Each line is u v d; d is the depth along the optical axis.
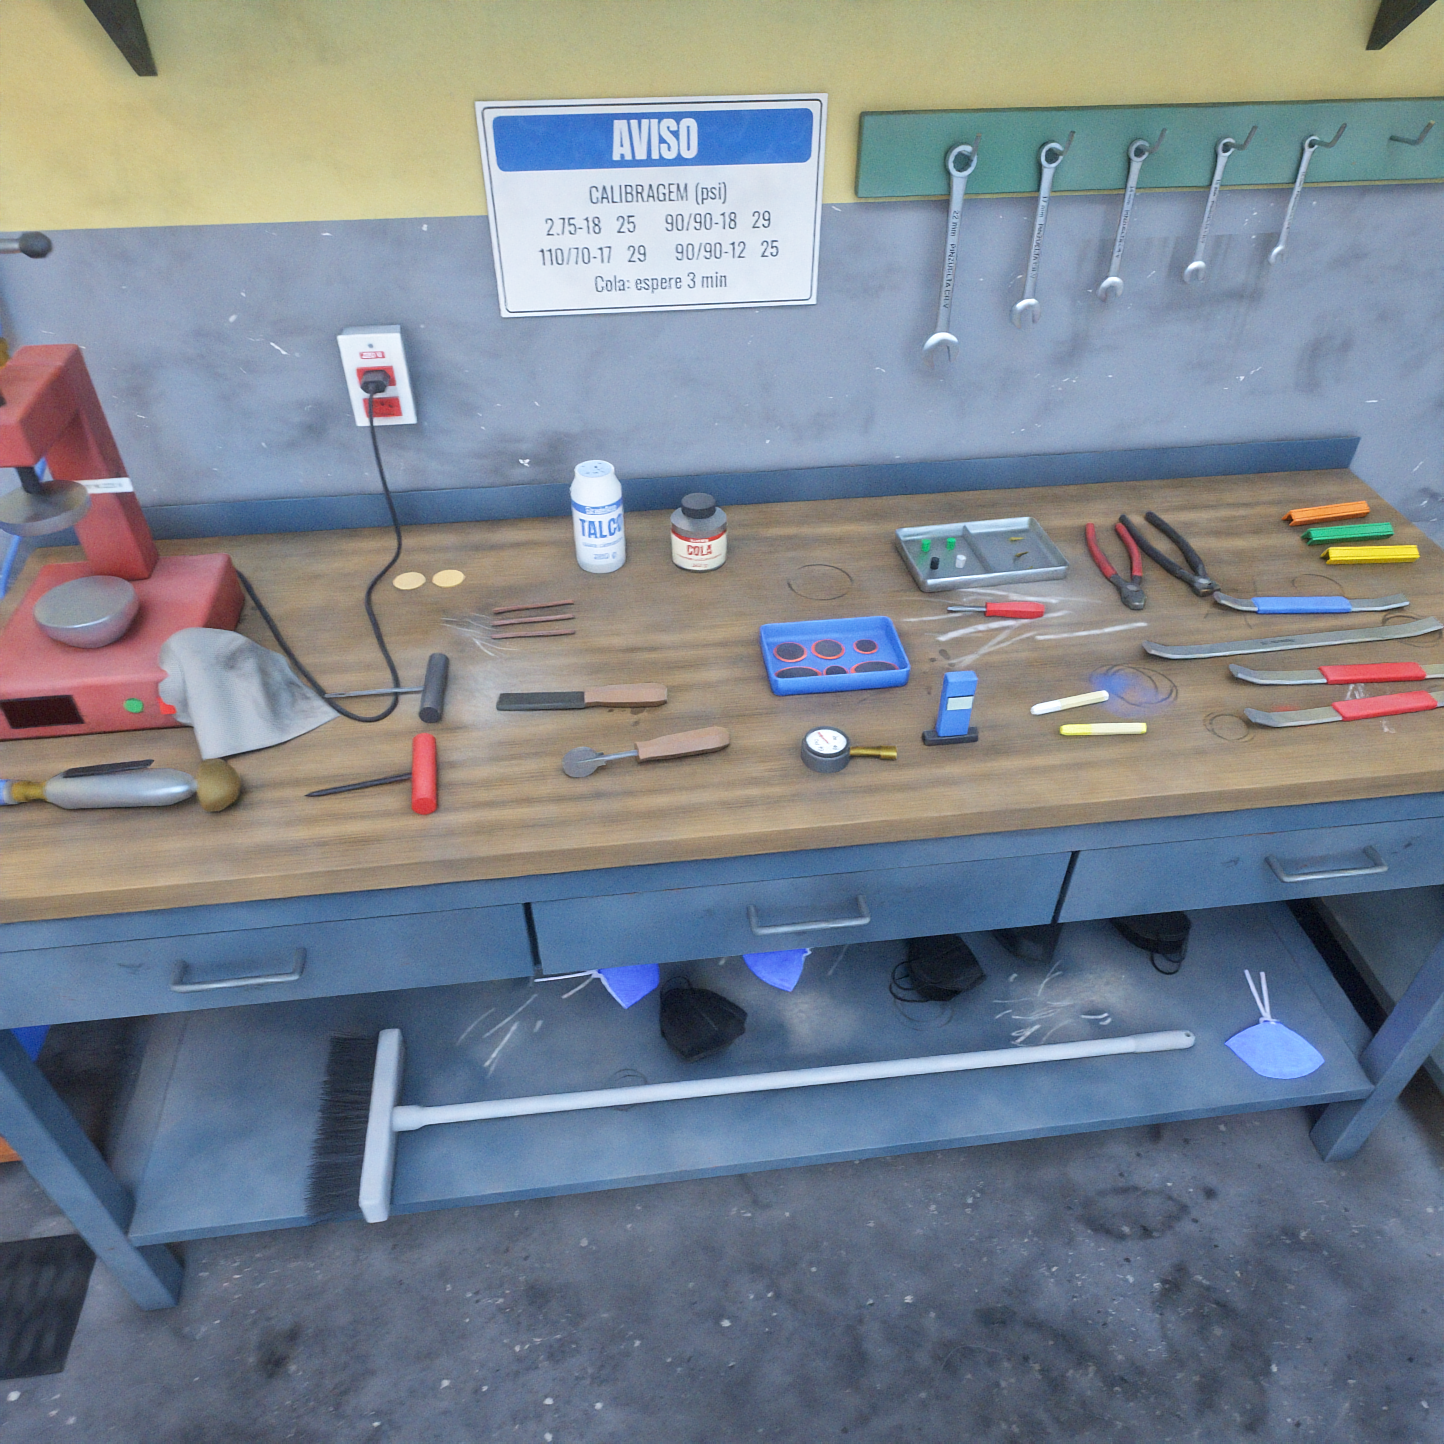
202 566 1.333
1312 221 1.451
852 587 1.440
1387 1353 1.581
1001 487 1.637
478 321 1.399
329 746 1.202
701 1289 1.644
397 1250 1.686
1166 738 1.217
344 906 1.116
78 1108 1.863
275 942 1.143
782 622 1.380
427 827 1.111
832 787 1.156
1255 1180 1.775
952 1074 1.669
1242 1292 1.644
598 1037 1.716
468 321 1.397
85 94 1.191
